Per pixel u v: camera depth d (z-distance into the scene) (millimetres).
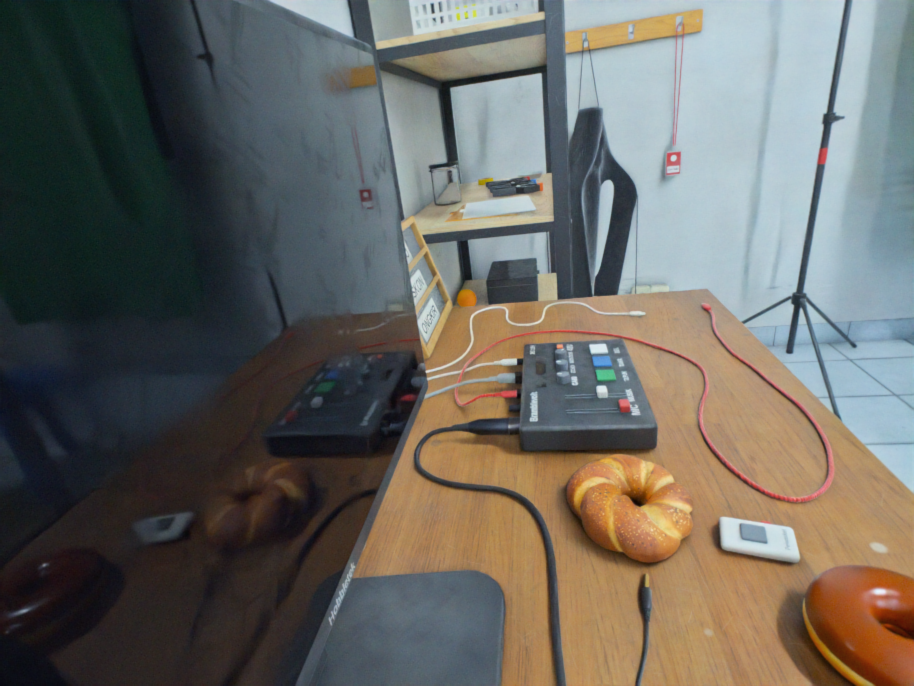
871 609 313
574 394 588
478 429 571
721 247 2138
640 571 395
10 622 109
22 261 115
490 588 383
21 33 118
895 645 288
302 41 262
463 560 429
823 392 1896
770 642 332
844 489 446
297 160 250
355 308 316
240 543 189
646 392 639
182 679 157
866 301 2145
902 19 1729
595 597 379
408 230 955
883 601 318
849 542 395
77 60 132
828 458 480
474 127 2080
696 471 492
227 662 179
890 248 2043
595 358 659
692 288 2231
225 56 196
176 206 165
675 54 1831
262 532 204
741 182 2020
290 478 228
